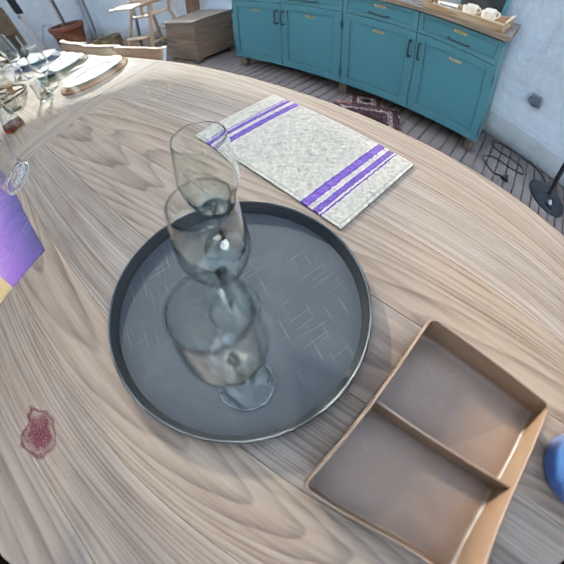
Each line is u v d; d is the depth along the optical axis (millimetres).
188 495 321
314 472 300
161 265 494
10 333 428
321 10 1657
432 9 1229
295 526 301
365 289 451
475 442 339
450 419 362
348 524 299
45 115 879
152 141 681
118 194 591
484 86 1395
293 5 1728
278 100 746
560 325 420
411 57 1584
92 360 414
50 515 284
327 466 342
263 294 465
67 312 455
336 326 438
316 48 1959
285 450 357
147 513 300
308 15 1751
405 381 395
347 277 478
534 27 1251
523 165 1824
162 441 359
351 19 1602
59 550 266
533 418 327
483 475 291
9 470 309
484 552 231
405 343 426
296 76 2349
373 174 595
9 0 2021
